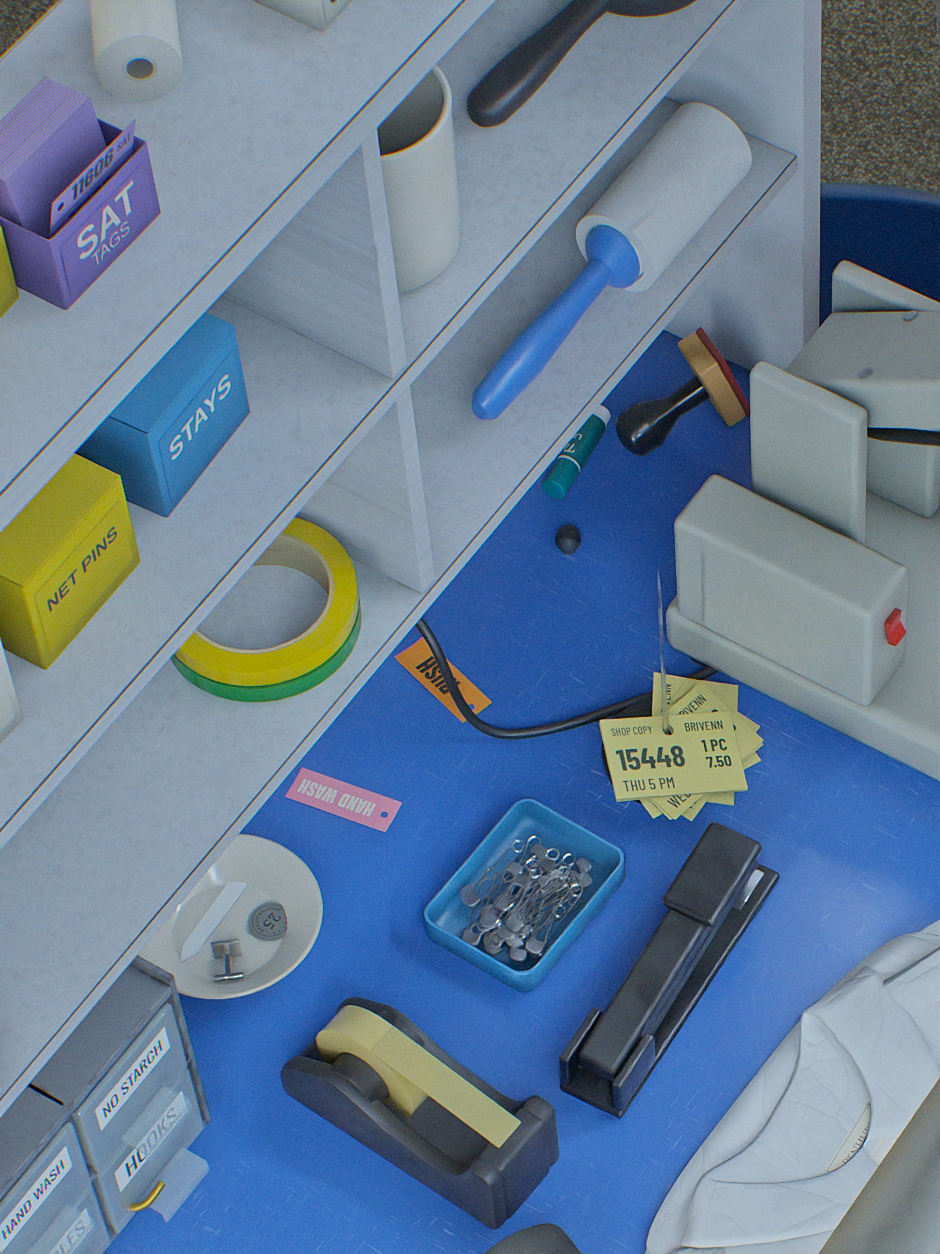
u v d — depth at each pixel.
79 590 1.712
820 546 2.056
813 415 2.008
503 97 1.892
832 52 3.661
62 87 1.578
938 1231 0.707
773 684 2.134
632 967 2.017
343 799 2.125
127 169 1.581
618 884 2.082
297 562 1.954
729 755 2.125
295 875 2.073
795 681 2.119
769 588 2.062
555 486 2.233
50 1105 1.855
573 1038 1.998
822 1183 1.969
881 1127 1.990
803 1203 1.961
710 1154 1.992
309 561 1.948
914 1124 0.723
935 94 3.628
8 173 1.551
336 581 1.926
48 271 1.572
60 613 1.705
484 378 1.985
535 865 2.093
